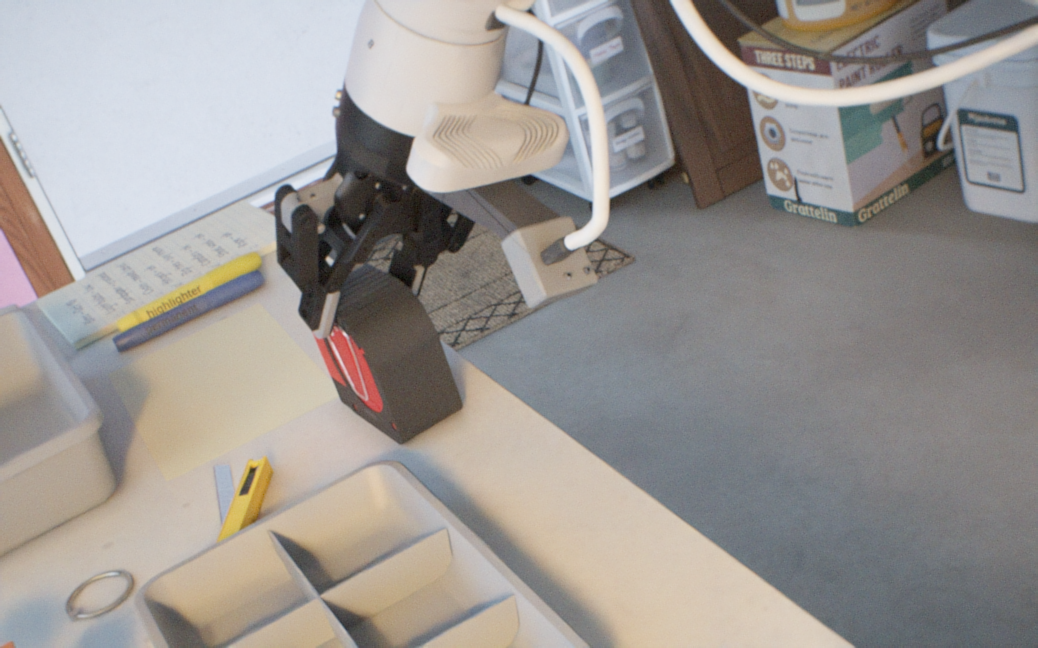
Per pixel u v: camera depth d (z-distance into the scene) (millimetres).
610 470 741
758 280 2425
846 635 1662
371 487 756
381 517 758
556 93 2720
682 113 2641
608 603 653
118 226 2783
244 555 739
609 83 2714
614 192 2765
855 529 1814
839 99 592
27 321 1010
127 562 810
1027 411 1907
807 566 1783
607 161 618
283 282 1079
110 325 1096
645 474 2053
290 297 1051
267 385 942
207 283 1092
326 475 823
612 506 714
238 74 2763
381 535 749
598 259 2660
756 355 2229
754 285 2415
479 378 864
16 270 2732
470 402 843
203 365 998
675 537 678
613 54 2634
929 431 1936
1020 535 1714
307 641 682
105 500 876
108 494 872
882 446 1940
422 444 820
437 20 641
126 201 2769
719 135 2686
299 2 2757
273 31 2758
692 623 624
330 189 722
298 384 929
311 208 714
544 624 609
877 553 1764
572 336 2459
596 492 728
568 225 673
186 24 2679
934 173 2537
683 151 2663
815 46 2314
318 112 2867
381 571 685
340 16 2805
